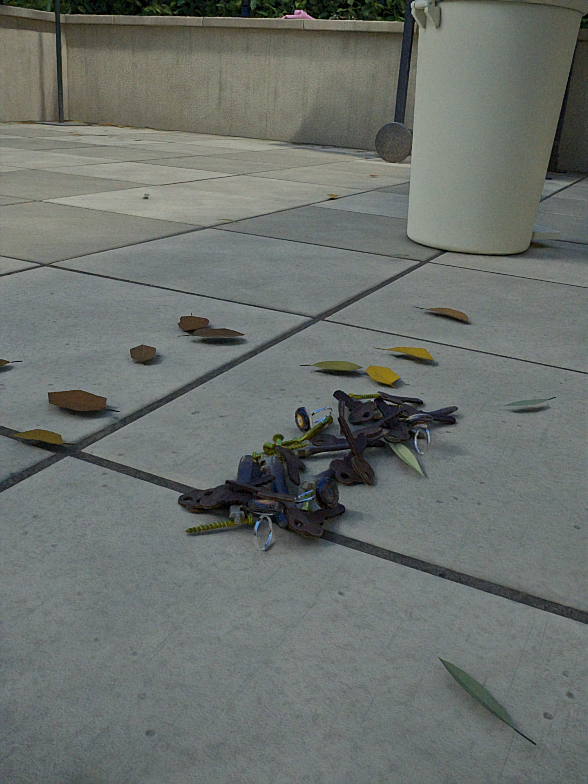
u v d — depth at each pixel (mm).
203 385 651
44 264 1035
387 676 338
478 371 730
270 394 641
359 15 3815
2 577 387
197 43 3776
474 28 1148
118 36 3966
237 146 3231
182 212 1500
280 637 358
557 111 1232
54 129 3556
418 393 666
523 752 302
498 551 438
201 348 742
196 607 375
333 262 1157
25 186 1719
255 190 1903
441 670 344
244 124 3796
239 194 1814
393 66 3382
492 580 414
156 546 422
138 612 368
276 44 3594
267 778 284
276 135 3737
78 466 502
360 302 944
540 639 368
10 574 389
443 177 1254
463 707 324
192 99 3884
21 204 1479
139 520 446
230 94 3780
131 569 401
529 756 301
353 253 1235
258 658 344
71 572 395
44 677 324
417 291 1018
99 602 373
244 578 400
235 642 353
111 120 4145
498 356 778
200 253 1155
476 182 1232
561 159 3188
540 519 475
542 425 616
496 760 298
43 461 511
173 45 3839
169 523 445
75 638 348
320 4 3946
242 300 916
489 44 1148
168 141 3258
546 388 698
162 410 596
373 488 500
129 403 605
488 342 821
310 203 1753
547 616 385
